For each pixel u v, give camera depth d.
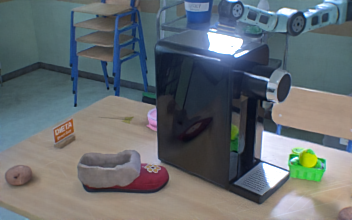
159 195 1.361
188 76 1.315
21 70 4.516
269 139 1.675
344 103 1.834
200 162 1.398
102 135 1.715
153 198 1.347
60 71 4.588
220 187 1.396
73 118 1.853
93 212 1.291
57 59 4.557
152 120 1.731
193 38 1.381
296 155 1.477
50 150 1.616
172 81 1.363
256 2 3.292
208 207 1.306
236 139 1.325
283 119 1.962
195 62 1.280
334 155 1.568
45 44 4.565
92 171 1.333
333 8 1.849
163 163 1.526
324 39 3.143
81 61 4.398
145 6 3.783
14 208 1.326
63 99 3.974
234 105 1.264
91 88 4.205
